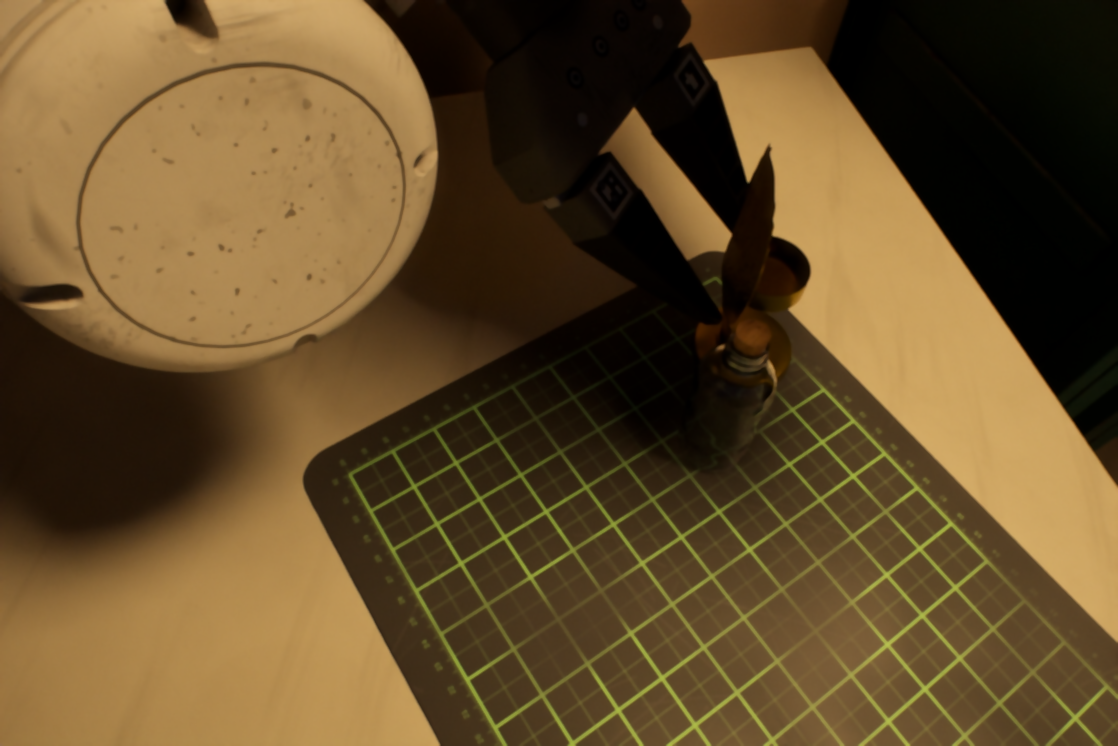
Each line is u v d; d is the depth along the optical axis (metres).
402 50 0.151
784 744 0.313
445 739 0.308
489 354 0.411
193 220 0.140
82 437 0.373
